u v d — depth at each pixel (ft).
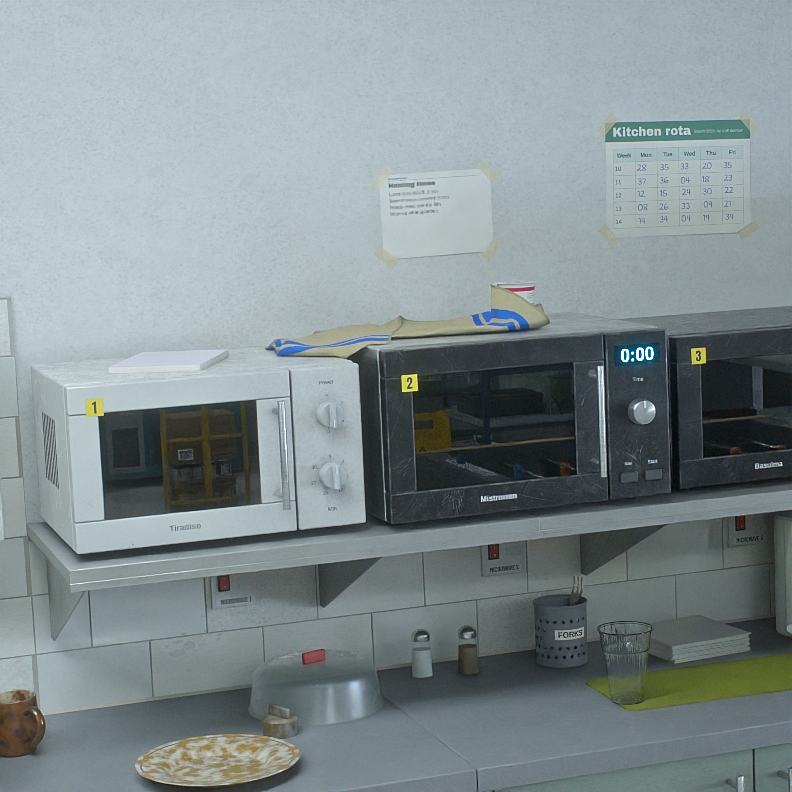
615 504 10.713
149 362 10.254
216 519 9.974
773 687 10.880
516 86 11.614
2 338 10.750
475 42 11.502
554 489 10.464
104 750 10.323
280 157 11.191
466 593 11.809
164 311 11.064
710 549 12.322
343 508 10.191
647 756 10.054
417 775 9.689
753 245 12.238
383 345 10.280
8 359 10.773
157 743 10.404
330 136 11.274
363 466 10.554
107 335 10.973
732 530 12.325
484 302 11.690
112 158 10.879
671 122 11.964
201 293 11.123
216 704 11.088
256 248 11.200
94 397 9.705
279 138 11.177
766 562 12.464
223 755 10.083
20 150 10.711
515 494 10.391
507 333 10.623
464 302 11.649
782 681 10.990
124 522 9.820
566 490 10.488
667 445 10.657
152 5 10.863
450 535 10.275
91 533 9.771
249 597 11.333
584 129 11.785
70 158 10.804
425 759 9.934
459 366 10.214
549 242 11.787
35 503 10.939
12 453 10.833
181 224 11.044
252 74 11.087
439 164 11.508
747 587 12.439
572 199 11.807
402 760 9.935
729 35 12.034
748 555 12.416
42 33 10.684
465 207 11.585
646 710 10.607
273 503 10.067
